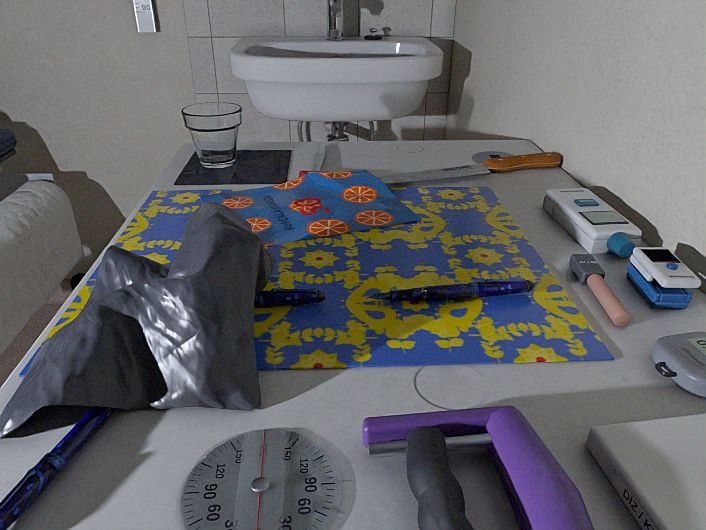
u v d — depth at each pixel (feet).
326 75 3.898
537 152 2.985
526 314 1.609
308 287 1.732
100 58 5.008
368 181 2.474
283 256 1.910
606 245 1.943
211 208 1.597
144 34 4.932
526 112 3.262
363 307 1.635
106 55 4.999
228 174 2.631
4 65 4.995
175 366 1.248
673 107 1.884
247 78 3.985
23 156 5.398
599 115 2.394
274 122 5.347
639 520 1.007
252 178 2.595
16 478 1.101
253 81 4.072
